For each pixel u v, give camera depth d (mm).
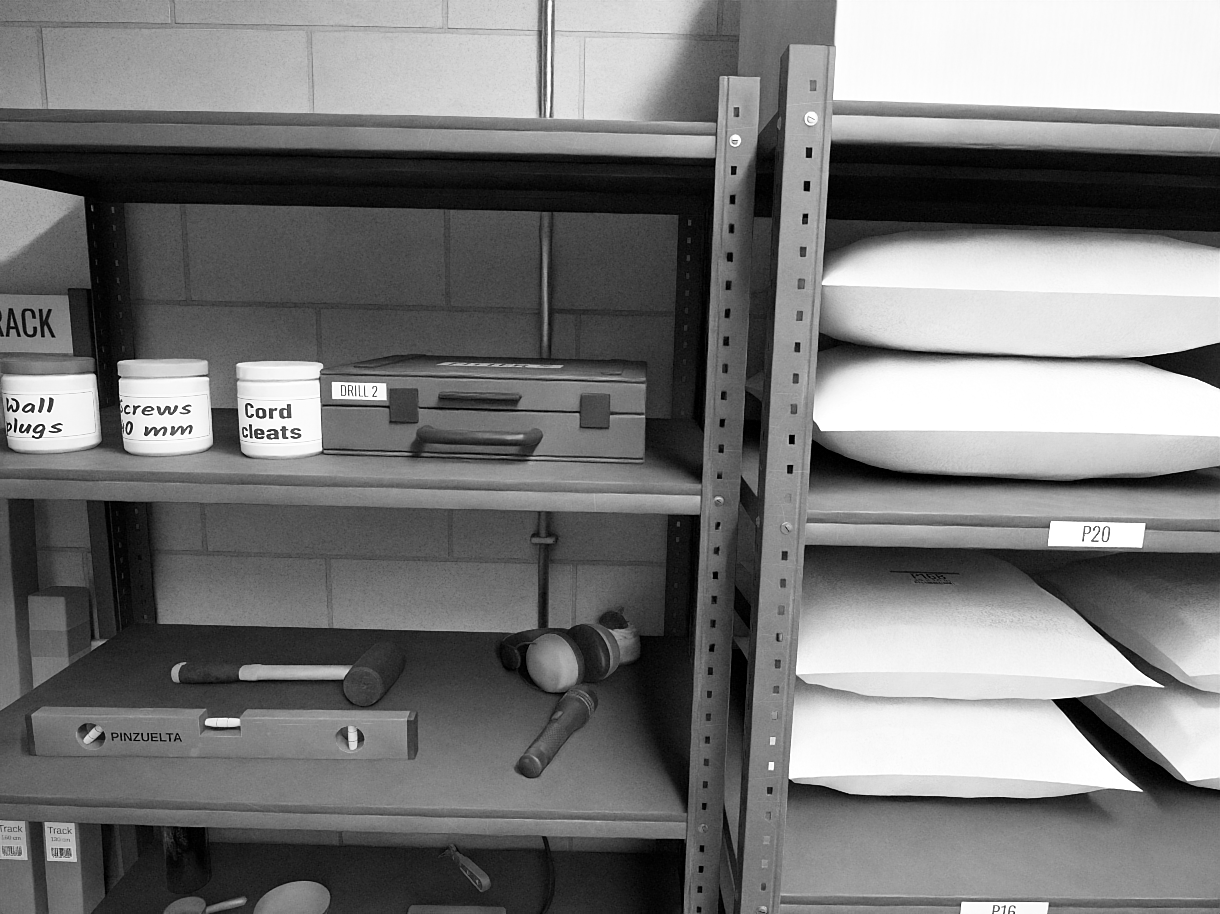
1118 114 679
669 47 1247
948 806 957
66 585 1395
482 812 899
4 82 1252
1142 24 732
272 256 1300
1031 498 807
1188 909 812
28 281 1305
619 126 774
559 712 1039
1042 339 816
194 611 1403
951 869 847
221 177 1190
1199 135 682
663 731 1074
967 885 824
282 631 1363
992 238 812
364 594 1399
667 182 1146
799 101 674
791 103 675
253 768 963
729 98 768
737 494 835
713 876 912
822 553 1113
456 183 1204
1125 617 1048
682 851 1434
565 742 1041
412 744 987
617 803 915
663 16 1239
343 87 1255
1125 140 682
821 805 954
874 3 717
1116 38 733
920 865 853
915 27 722
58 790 906
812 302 704
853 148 871
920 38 724
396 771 966
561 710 1051
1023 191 1133
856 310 799
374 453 938
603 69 1252
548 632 1306
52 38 1241
